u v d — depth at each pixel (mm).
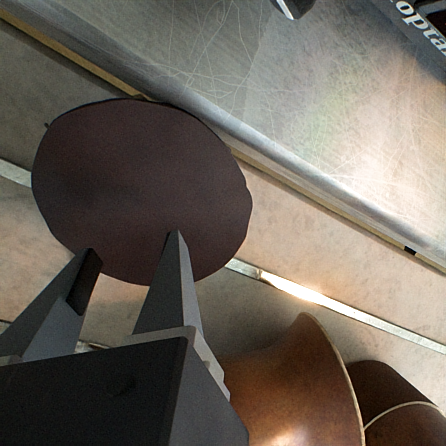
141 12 147
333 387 223
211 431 115
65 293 168
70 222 199
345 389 221
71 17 141
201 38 156
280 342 251
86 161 179
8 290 223
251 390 223
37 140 200
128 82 183
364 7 171
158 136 176
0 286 221
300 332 243
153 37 150
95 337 249
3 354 147
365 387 303
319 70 174
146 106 167
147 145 178
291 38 166
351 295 303
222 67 162
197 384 111
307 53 170
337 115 185
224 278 262
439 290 332
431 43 155
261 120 174
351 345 324
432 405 295
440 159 213
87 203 193
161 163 185
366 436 277
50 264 224
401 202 215
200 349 131
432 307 338
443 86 197
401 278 313
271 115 175
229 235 219
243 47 161
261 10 159
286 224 262
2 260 216
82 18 142
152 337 131
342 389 221
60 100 197
